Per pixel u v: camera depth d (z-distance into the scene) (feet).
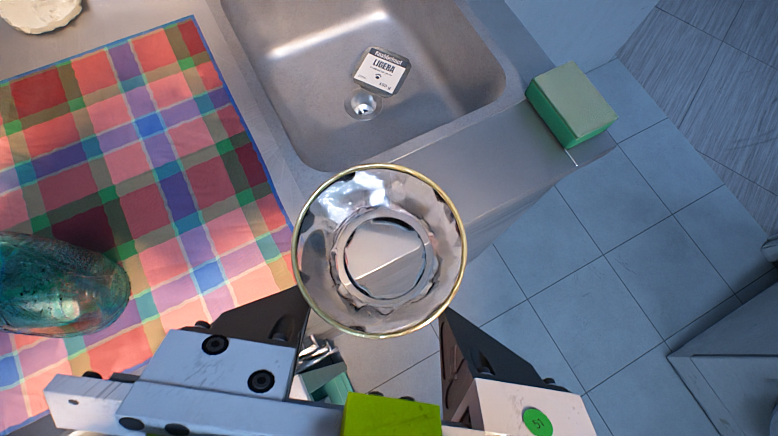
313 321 2.129
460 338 0.579
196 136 1.537
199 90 1.606
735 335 3.787
